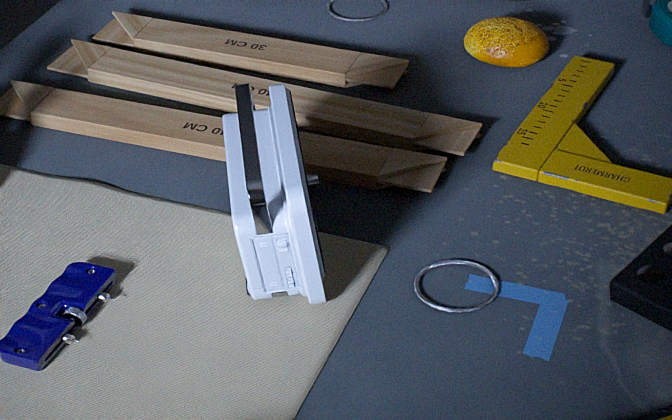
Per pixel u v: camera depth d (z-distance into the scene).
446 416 0.855
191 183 1.081
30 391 0.882
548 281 0.965
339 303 0.949
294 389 0.877
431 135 1.104
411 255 0.994
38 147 1.132
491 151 1.107
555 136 1.101
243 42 1.242
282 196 0.901
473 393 0.871
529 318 0.931
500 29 1.217
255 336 0.921
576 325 0.924
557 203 1.044
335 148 1.089
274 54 1.222
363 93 1.190
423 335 0.920
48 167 1.106
